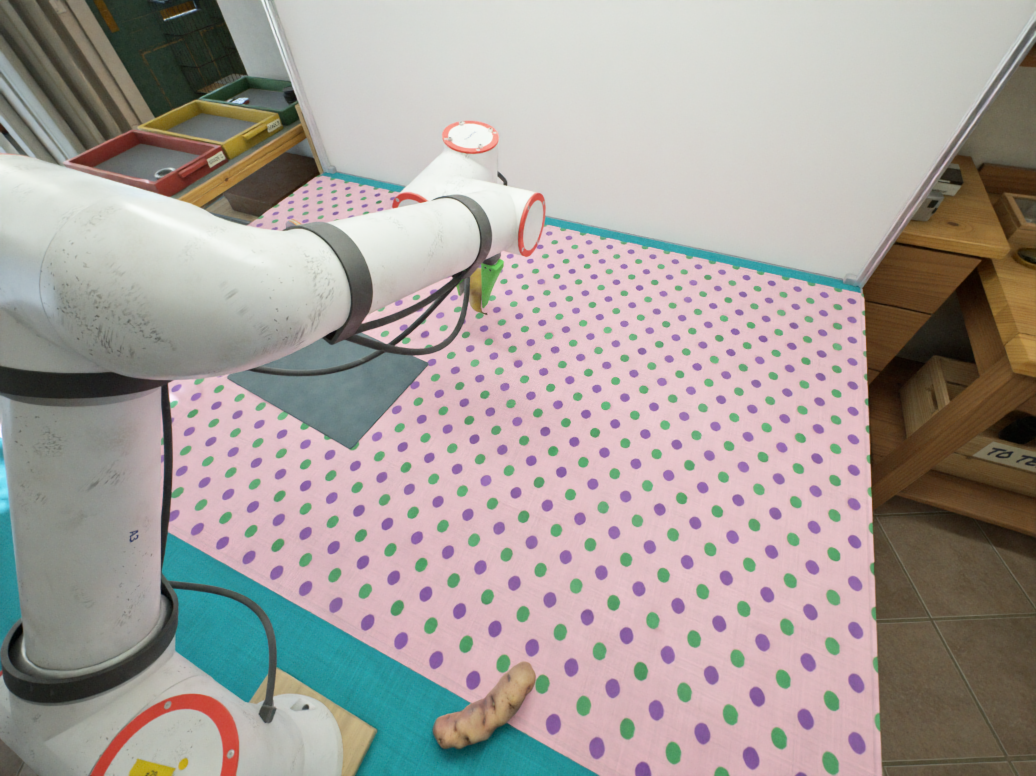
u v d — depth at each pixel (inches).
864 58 30.60
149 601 16.27
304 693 22.45
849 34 30.08
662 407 33.16
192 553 27.60
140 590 15.68
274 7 45.10
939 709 46.14
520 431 32.27
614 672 23.03
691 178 40.68
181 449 32.25
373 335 38.84
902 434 58.62
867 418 32.00
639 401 33.57
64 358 11.56
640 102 38.01
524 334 38.32
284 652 24.11
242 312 10.44
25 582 13.90
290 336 11.57
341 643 24.29
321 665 23.68
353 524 28.37
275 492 29.91
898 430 59.01
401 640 24.24
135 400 13.53
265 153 59.68
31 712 14.75
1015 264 42.17
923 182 33.44
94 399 12.39
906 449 49.06
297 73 49.48
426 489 29.69
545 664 23.34
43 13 76.50
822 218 38.63
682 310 39.52
